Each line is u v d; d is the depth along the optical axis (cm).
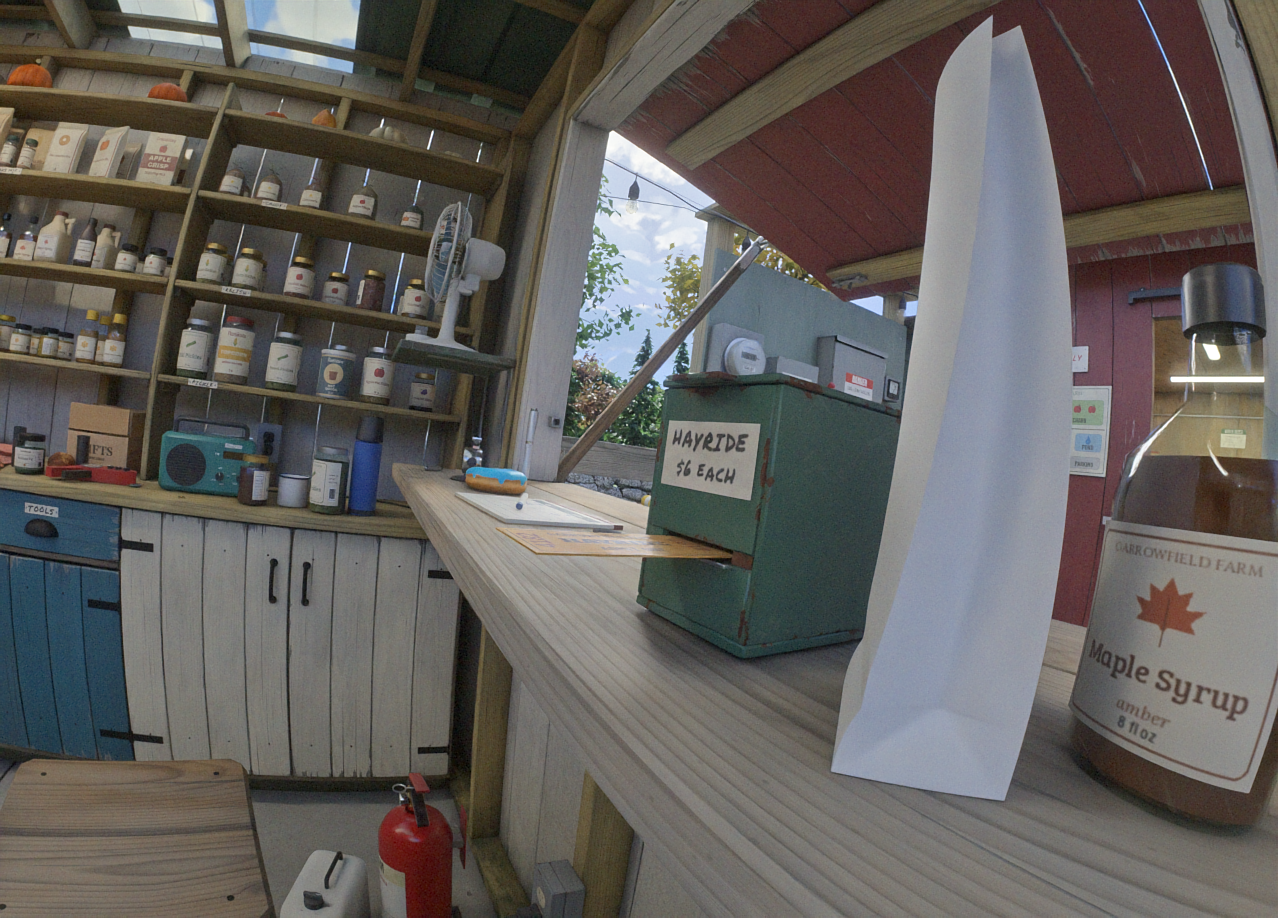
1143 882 8.0
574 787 92.9
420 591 139.6
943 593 14.7
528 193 179.4
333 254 170.1
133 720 102.9
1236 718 9.0
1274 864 6.8
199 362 130.4
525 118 174.5
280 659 122.6
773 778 14.2
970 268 13.7
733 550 25.1
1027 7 56.6
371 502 139.8
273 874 96.6
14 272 105.8
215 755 113.4
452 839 89.8
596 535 26.4
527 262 164.6
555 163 127.7
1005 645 13.5
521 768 118.7
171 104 115.2
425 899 82.9
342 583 130.0
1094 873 8.8
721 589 25.3
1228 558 10.2
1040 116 13.0
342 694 130.2
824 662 24.9
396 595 136.7
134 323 139.7
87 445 109.1
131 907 28.3
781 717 18.5
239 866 38.9
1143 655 12.3
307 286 143.9
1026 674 12.9
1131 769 11.6
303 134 139.9
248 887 36.8
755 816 12.3
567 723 20.1
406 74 154.1
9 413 118.8
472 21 148.0
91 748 96.3
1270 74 14.4
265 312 161.1
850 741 14.6
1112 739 12.6
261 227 157.5
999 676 13.5
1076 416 282.1
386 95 172.1
